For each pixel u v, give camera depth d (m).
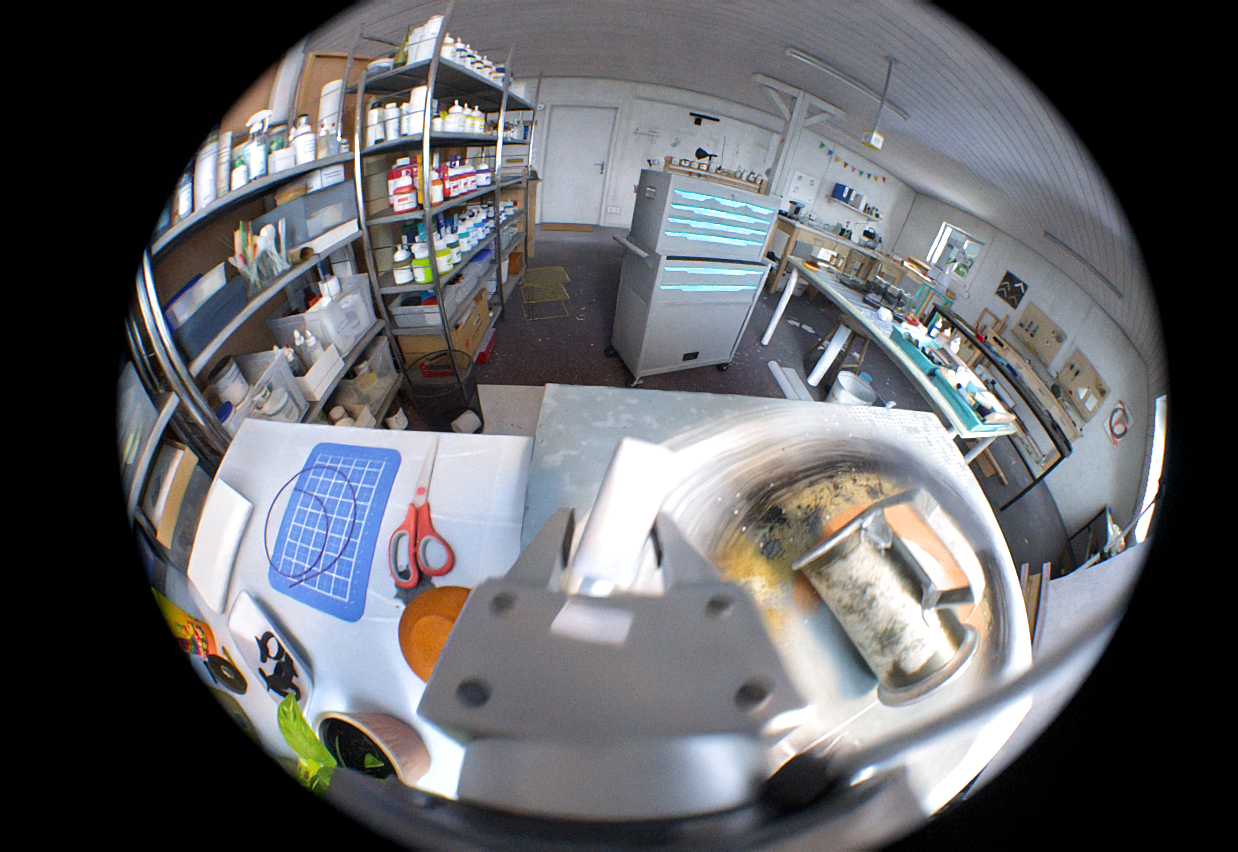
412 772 0.060
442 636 0.170
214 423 0.221
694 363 1.716
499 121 0.972
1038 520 1.331
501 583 0.082
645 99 2.683
